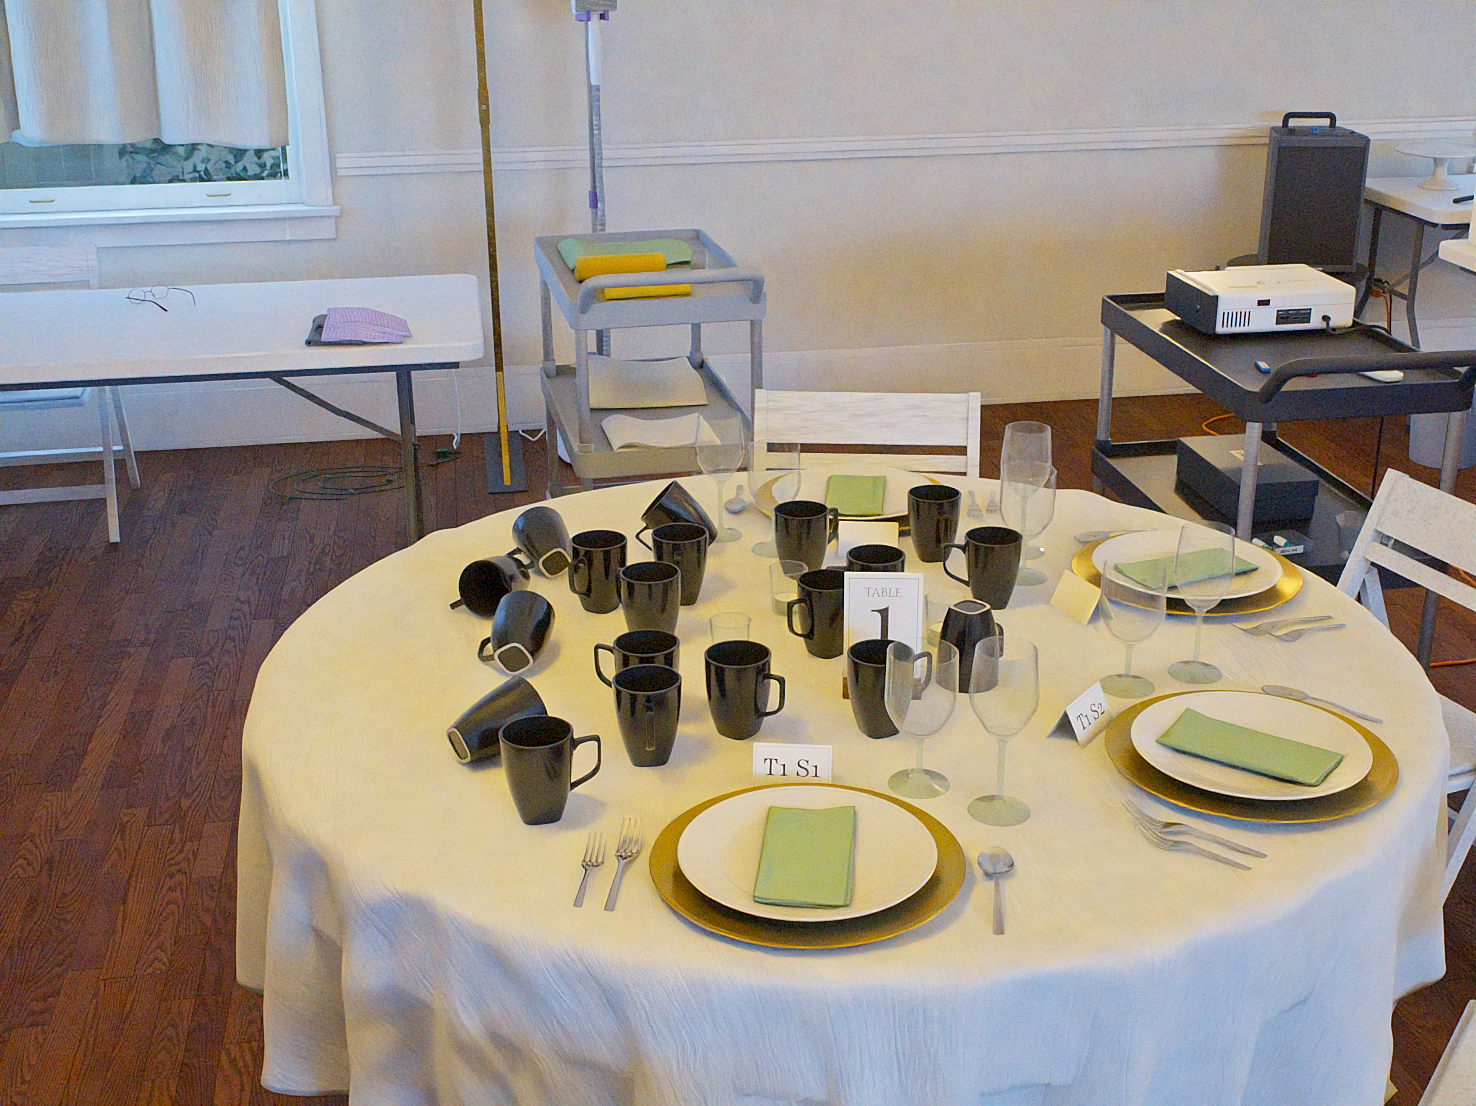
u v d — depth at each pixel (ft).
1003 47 18.933
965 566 8.834
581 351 12.753
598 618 8.270
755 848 6.232
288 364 13.230
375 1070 6.425
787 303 19.558
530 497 17.453
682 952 5.681
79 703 13.225
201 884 10.842
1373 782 6.627
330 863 6.361
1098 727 7.119
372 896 6.171
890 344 19.909
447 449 18.666
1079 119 19.336
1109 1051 5.730
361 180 18.394
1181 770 6.686
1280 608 8.298
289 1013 6.866
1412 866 6.680
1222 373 10.712
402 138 18.309
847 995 5.553
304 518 16.954
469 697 7.495
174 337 13.630
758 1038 5.665
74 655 14.038
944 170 19.305
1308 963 6.131
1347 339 11.767
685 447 13.134
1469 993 9.667
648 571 8.006
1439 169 19.148
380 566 8.848
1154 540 8.925
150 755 12.434
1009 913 5.911
